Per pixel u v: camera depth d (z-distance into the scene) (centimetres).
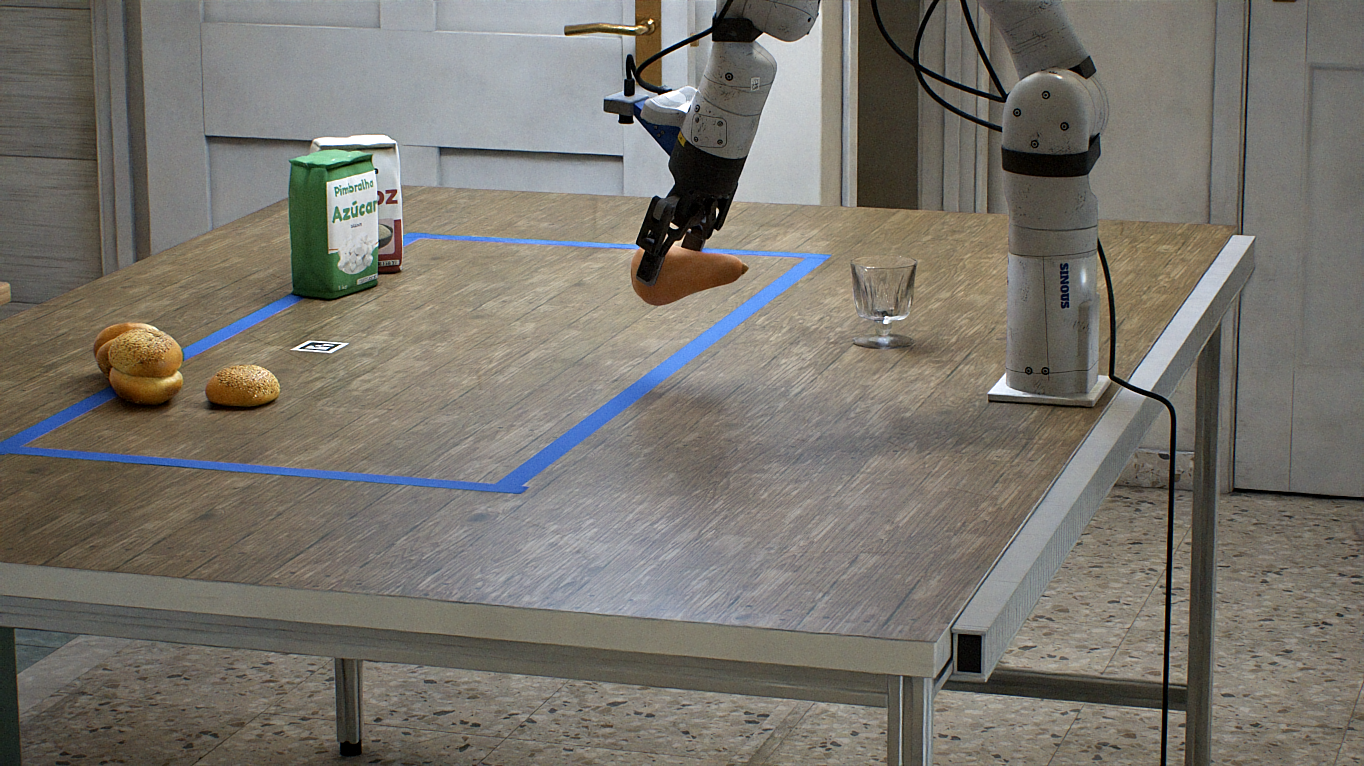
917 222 441.4
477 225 440.7
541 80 512.2
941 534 295.4
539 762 486.2
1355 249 613.6
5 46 551.7
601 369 358.7
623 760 486.9
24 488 311.9
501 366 360.3
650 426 334.1
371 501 306.9
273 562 287.7
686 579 282.2
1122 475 634.6
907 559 287.8
